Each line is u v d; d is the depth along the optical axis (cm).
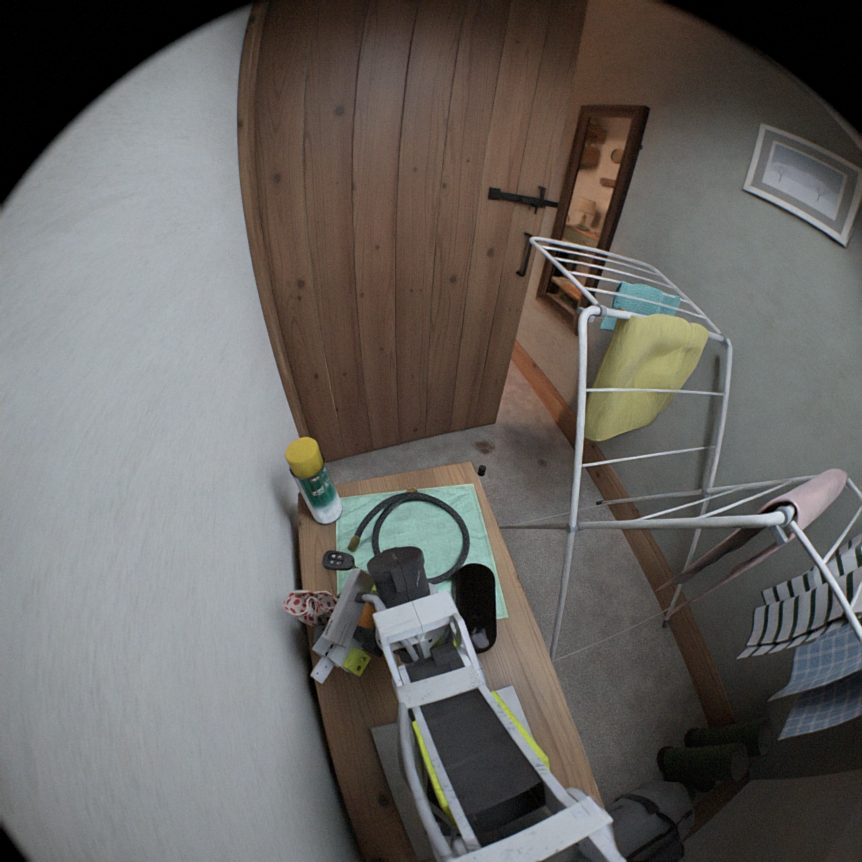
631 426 76.3
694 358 62.5
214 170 24.1
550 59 26.0
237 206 38.4
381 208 63.7
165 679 19.2
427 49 22.0
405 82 31.5
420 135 47.4
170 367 26.8
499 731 20.3
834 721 20.6
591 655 105.2
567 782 43.9
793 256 35.9
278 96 23.9
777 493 64.8
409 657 33.4
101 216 7.8
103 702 11.1
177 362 28.3
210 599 31.8
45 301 6.2
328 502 61.4
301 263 68.4
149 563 21.5
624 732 90.2
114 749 10.0
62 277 6.9
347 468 138.1
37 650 6.8
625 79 34.7
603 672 102.0
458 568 63.0
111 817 6.1
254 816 21.9
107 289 13.0
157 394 24.5
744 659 78.4
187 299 28.6
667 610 113.4
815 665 33.1
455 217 72.7
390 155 50.7
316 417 115.5
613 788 79.2
